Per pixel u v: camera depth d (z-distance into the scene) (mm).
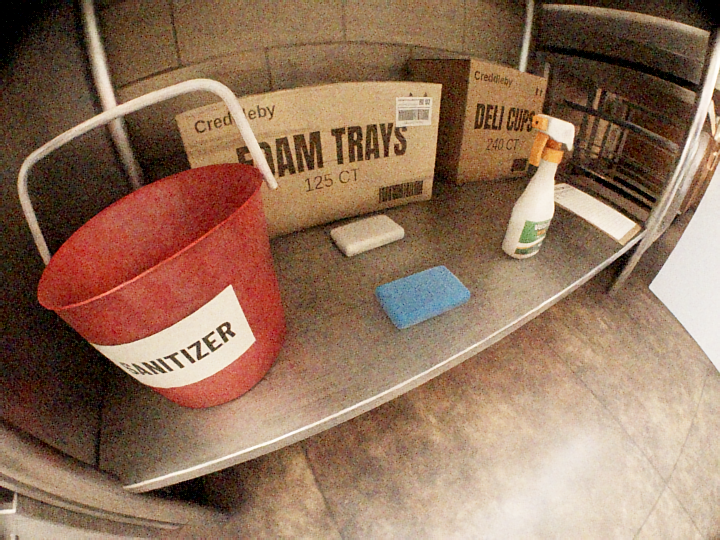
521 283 365
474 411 493
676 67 296
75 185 252
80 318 113
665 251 934
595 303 688
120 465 181
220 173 254
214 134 300
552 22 543
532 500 357
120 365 163
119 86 338
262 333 238
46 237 187
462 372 557
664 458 340
